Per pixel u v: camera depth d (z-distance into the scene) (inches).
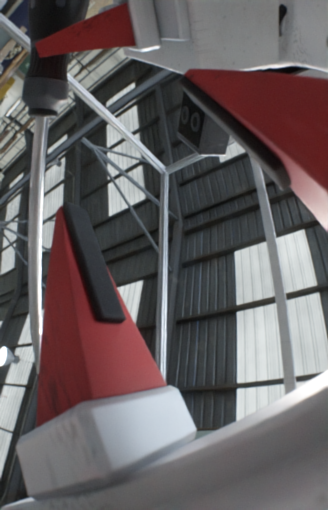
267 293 194.14
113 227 357.37
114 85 436.51
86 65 416.73
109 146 390.71
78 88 42.72
